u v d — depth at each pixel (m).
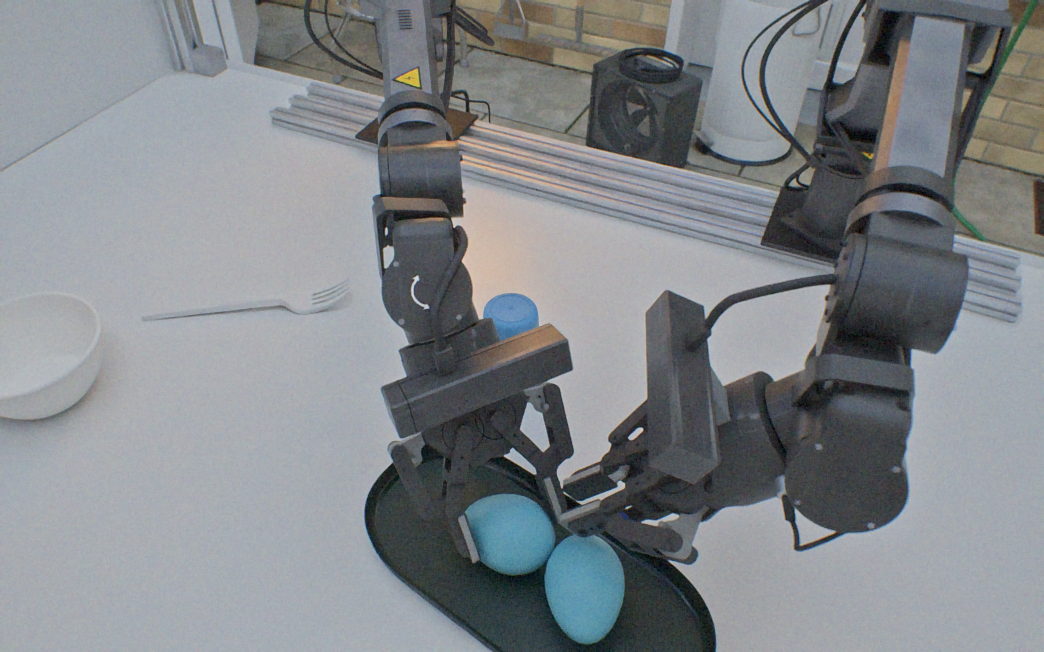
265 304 0.815
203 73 1.220
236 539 0.621
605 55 2.773
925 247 0.396
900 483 0.370
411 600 0.585
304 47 3.107
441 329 0.468
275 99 1.166
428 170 0.523
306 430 0.703
